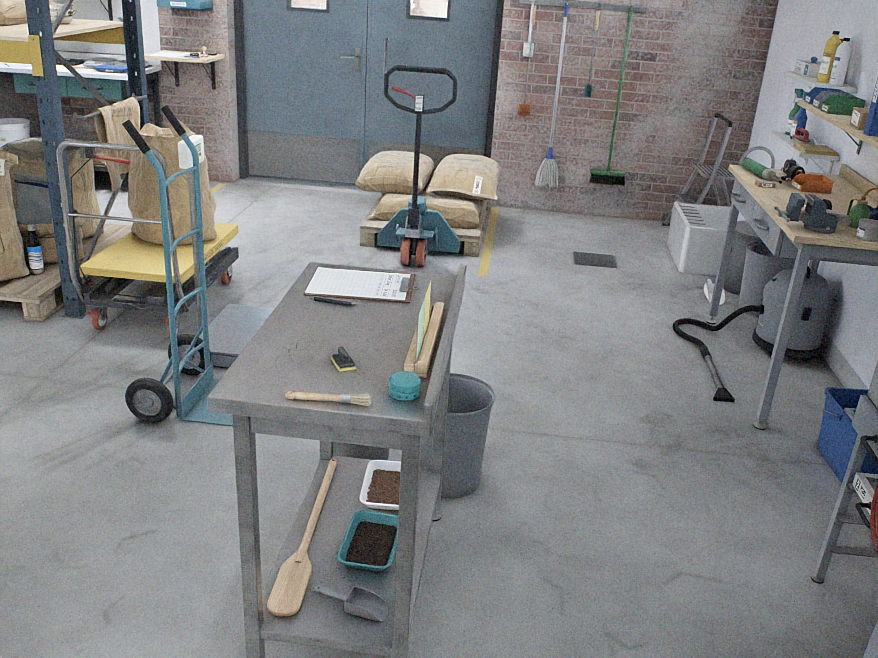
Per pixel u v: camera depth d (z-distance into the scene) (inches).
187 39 250.29
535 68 242.99
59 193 156.56
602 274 209.92
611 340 173.32
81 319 166.50
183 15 247.47
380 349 81.99
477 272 205.50
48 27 145.13
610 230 245.27
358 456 118.35
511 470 127.00
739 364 166.54
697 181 251.34
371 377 76.52
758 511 121.02
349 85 258.60
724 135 226.87
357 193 264.83
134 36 181.58
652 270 215.15
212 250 171.42
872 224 126.68
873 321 150.06
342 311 89.94
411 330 86.55
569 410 145.14
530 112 248.37
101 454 123.81
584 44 238.74
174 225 167.75
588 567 107.56
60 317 166.74
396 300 93.30
